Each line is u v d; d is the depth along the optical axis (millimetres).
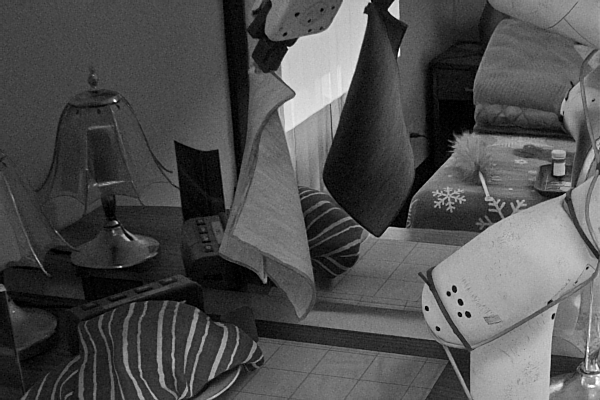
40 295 1878
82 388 1466
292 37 1293
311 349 1710
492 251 1132
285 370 1650
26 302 1842
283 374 1639
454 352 1712
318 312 1804
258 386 1606
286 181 1414
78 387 1467
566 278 1136
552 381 1563
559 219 1137
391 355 1697
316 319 1811
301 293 1553
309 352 1701
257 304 1823
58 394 1511
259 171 1366
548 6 1049
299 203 1450
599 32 1033
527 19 1087
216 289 1828
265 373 1641
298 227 1443
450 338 1221
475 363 1312
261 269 1442
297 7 1245
